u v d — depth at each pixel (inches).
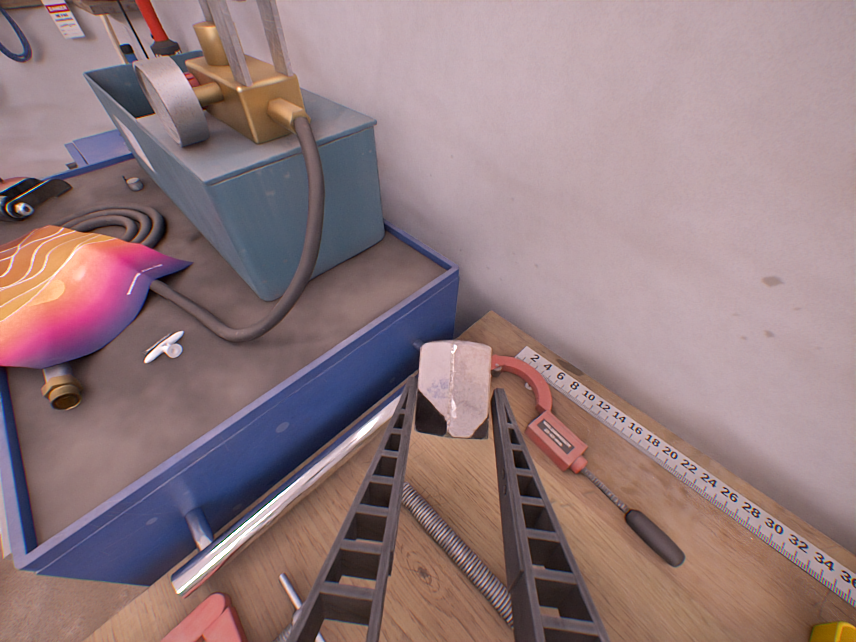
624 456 15.29
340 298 16.40
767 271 12.77
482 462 15.22
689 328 16.01
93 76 21.39
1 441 11.70
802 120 10.25
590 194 16.07
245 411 12.28
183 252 18.88
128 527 11.31
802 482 15.95
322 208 12.19
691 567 12.66
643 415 16.51
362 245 18.24
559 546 4.41
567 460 14.39
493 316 20.73
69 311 15.76
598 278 18.11
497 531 13.51
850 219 10.59
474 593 12.28
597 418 16.40
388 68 20.95
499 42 15.41
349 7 20.63
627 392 20.78
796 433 15.02
